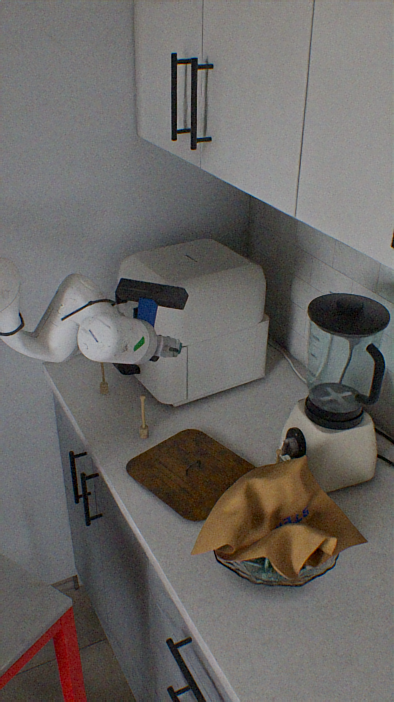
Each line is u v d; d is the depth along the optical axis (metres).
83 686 1.171
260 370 1.580
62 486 1.907
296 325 1.665
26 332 0.991
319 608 1.032
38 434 1.778
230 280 1.414
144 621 1.383
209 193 1.667
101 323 0.946
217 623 1.007
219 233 1.740
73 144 1.445
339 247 1.433
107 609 1.747
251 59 1.011
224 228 1.740
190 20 1.153
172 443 1.377
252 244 1.770
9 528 1.890
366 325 1.098
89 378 1.611
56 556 2.033
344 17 0.804
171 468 1.308
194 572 1.094
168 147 1.360
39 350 0.967
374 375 1.093
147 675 1.487
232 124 1.108
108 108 1.442
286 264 1.642
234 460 1.331
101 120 1.448
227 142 1.137
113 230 1.592
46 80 1.353
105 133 1.467
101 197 1.537
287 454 1.268
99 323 0.947
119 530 1.393
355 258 1.392
